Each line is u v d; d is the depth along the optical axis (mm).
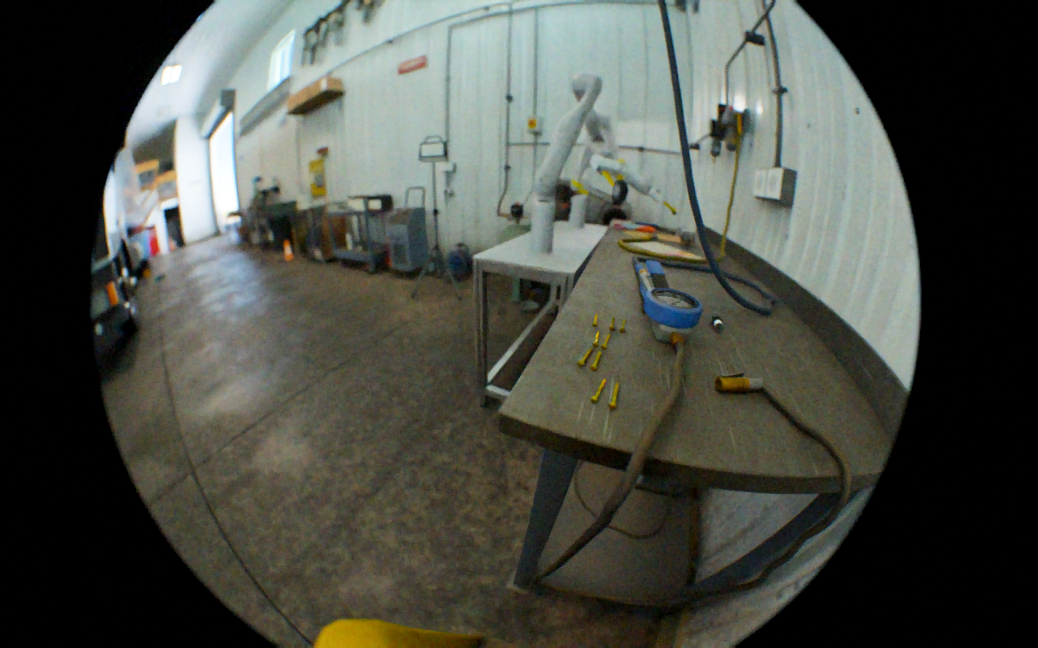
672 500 654
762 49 441
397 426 1194
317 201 4112
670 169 2007
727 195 1021
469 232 3075
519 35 2010
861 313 233
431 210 3172
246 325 1912
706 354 302
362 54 2627
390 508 818
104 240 616
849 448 117
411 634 89
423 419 1248
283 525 635
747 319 389
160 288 2672
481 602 538
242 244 5495
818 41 171
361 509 791
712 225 1227
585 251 1153
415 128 2852
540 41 1972
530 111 2302
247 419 1046
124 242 1288
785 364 265
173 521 356
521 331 2046
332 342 1803
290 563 510
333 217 3552
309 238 3702
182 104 4026
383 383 1463
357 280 2973
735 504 468
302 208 3825
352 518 749
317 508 748
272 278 3039
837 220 309
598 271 596
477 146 2652
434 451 1084
